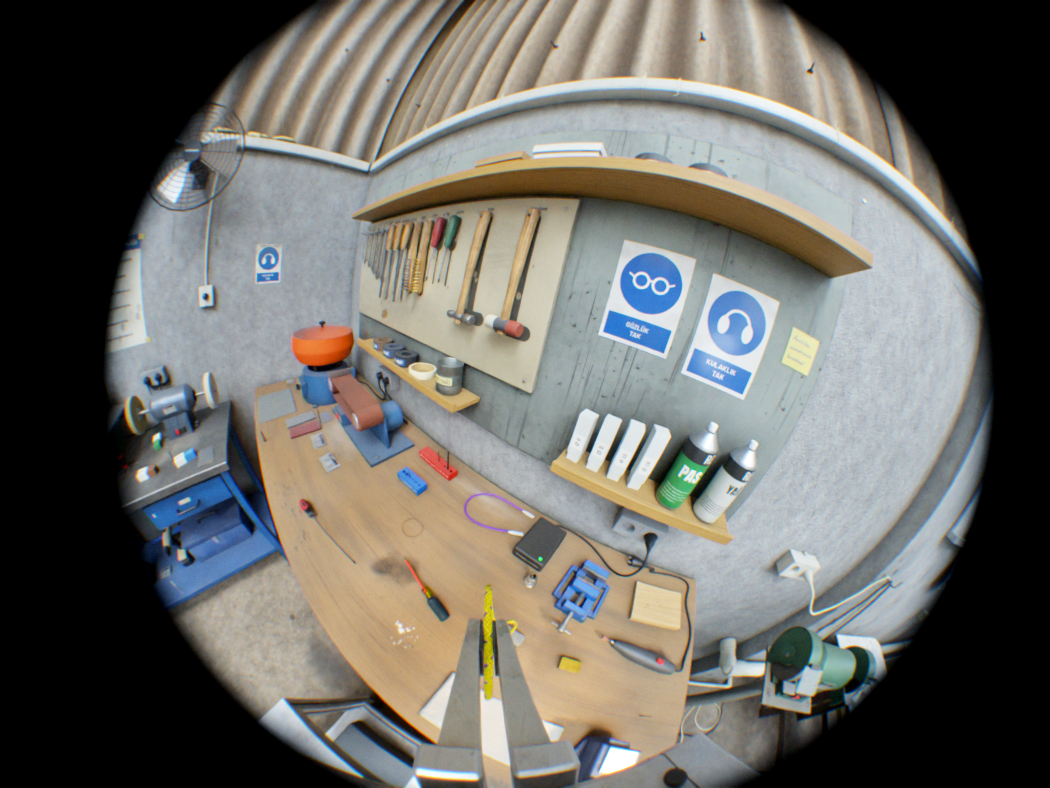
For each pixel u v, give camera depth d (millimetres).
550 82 381
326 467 552
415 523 540
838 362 260
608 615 410
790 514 356
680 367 415
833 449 285
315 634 350
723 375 376
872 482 208
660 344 423
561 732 126
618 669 268
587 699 201
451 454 864
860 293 194
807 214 153
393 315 788
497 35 329
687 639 323
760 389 344
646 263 395
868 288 177
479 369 627
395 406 809
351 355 1254
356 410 610
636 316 431
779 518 373
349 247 952
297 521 350
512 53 375
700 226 327
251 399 650
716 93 181
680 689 193
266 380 728
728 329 353
